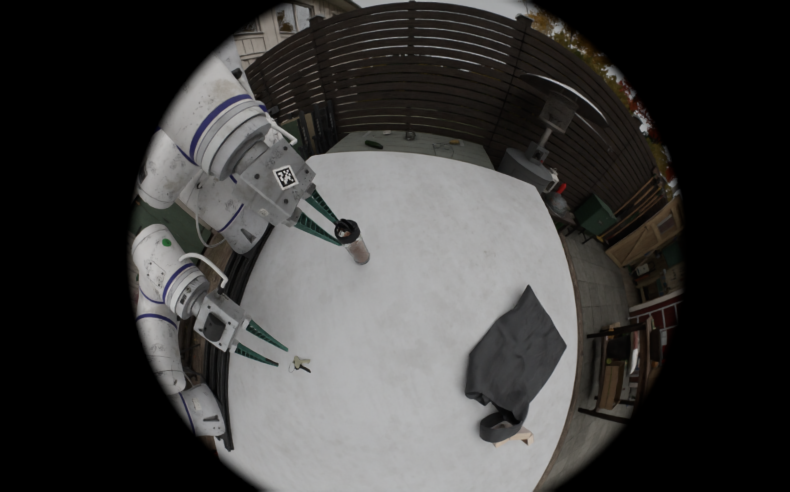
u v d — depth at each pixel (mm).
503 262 349
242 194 93
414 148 856
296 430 124
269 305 273
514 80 418
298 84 550
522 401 155
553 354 214
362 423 168
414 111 880
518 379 202
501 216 427
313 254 347
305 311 279
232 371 152
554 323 261
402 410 191
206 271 925
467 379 210
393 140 928
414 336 269
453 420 174
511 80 432
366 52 411
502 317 272
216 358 141
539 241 388
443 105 790
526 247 374
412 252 356
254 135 72
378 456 120
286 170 128
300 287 304
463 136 1002
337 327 269
